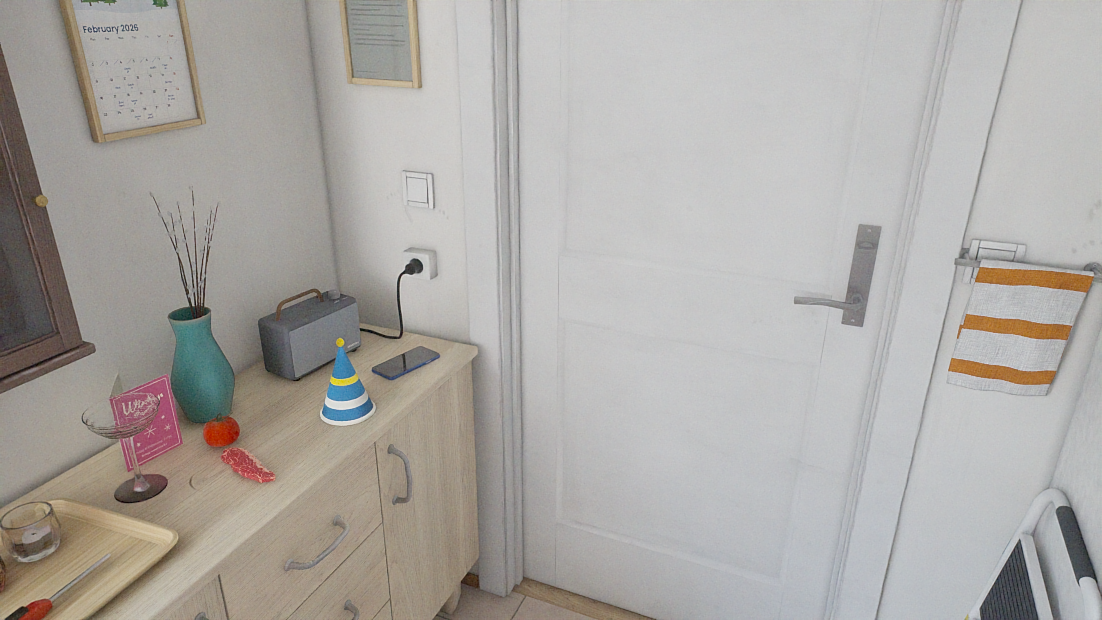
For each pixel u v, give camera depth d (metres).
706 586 1.932
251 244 1.653
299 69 1.703
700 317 1.666
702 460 1.803
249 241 1.646
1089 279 1.228
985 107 1.237
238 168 1.585
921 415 1.464
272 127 1.655
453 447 1.790
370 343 1.805
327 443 1.406
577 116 1.617
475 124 1.615
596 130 1.608
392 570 1.618
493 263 1.727
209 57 1.475
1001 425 1.423
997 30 1.194
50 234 1.120
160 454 1.368
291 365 1.599
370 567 1.533
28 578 1.080
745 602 1.901
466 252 1.746
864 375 1.567
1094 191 1.231
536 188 1.710
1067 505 1.282
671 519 1.903
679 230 1.615
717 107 1.491
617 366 1.801
